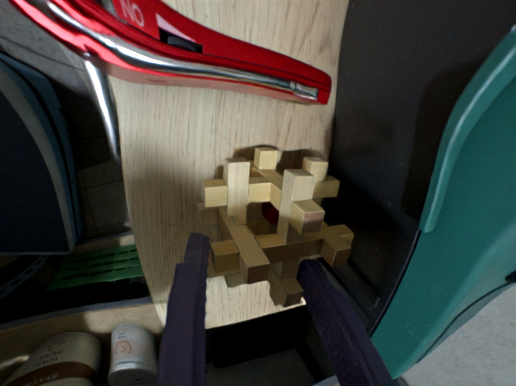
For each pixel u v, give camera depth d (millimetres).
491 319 290
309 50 141
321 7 129
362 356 90
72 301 759
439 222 110
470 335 317
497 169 79
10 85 466
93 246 824
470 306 140
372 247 171
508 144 76
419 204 121
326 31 137
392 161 134
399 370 157
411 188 124
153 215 174
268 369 893
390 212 147
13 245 615
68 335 536
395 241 147
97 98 146
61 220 625
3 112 478
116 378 503
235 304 264
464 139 83
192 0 106
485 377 311
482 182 83
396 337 156
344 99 160
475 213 89
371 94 131
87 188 790
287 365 914
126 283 985
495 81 71
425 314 129
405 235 137
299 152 193
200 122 150
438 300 118
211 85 110
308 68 90
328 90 101
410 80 101
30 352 536
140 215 169
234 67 82
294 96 105
